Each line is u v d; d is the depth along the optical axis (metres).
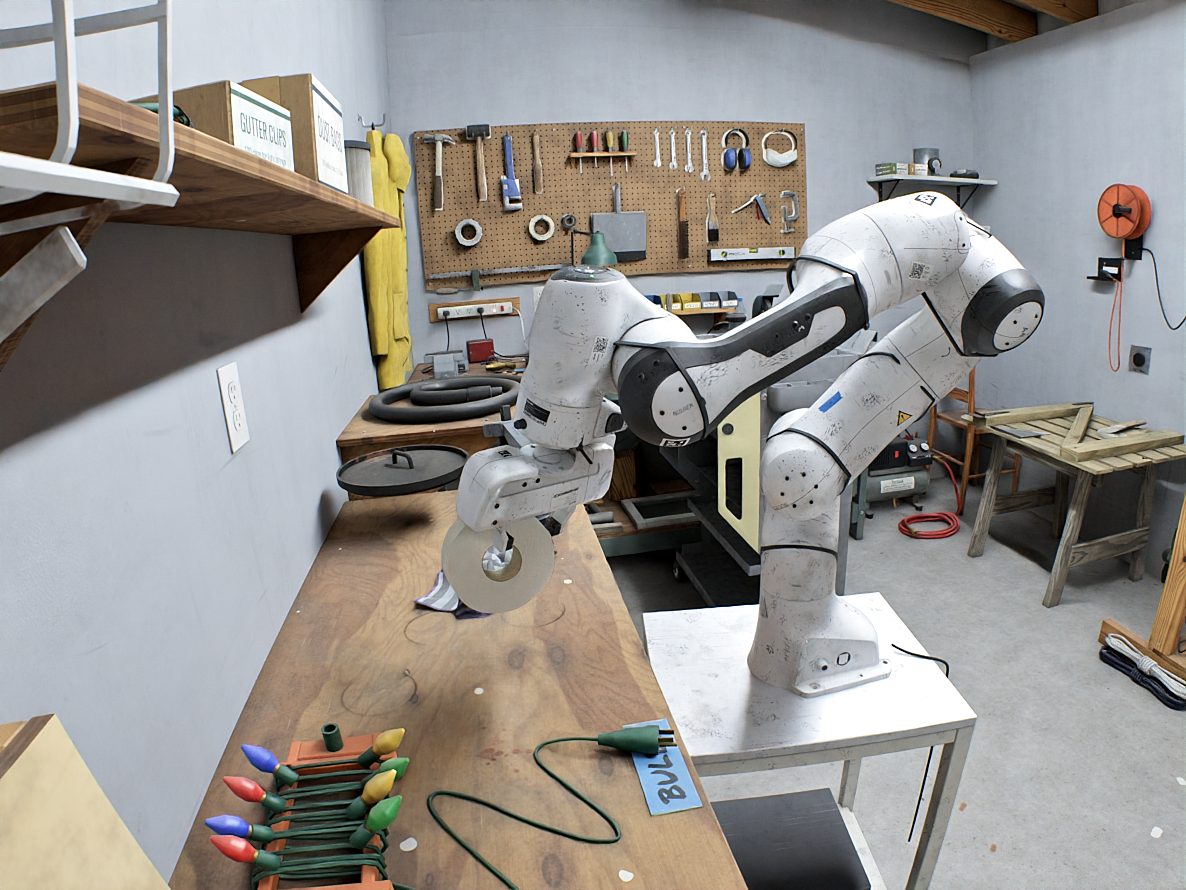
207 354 0.793
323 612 1.001
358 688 0.811
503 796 0.631
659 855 0.551
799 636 0.937
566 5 2.806
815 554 0.912
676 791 0.626
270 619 0.921
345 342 1.654
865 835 1.478
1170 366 2.299
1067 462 2.179
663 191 3.092
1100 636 2.081
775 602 0.952
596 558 1.149
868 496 3.312
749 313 3.351
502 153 2.922
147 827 0.492
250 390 0.945
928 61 3.148
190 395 0.734
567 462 0.750
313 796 0.625
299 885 0.514
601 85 2.936
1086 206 2.621
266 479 0.982
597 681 0.814
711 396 0.603
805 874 1.064
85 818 0.202
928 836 0.916
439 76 2.803
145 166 0.320
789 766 0.853
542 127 2.921
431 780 0.654
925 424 3.709
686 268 3.210
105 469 0.533
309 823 0.589
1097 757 1.571
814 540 0.918
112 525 0.535
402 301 2.106
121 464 0.563
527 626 0.948
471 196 2.950
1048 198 2.847
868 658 0.967
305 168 0.778
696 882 0.519
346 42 1.798
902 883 1.320
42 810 0.183
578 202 3.040
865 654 0.963
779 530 0.943
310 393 1.285
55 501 0.451
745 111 3.076
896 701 0.902
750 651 1.029
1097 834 1.325
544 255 3.079
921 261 0.642
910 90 3.176
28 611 0.397
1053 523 2.914
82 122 0.223
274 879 0.484
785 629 0.949
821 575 0.923
